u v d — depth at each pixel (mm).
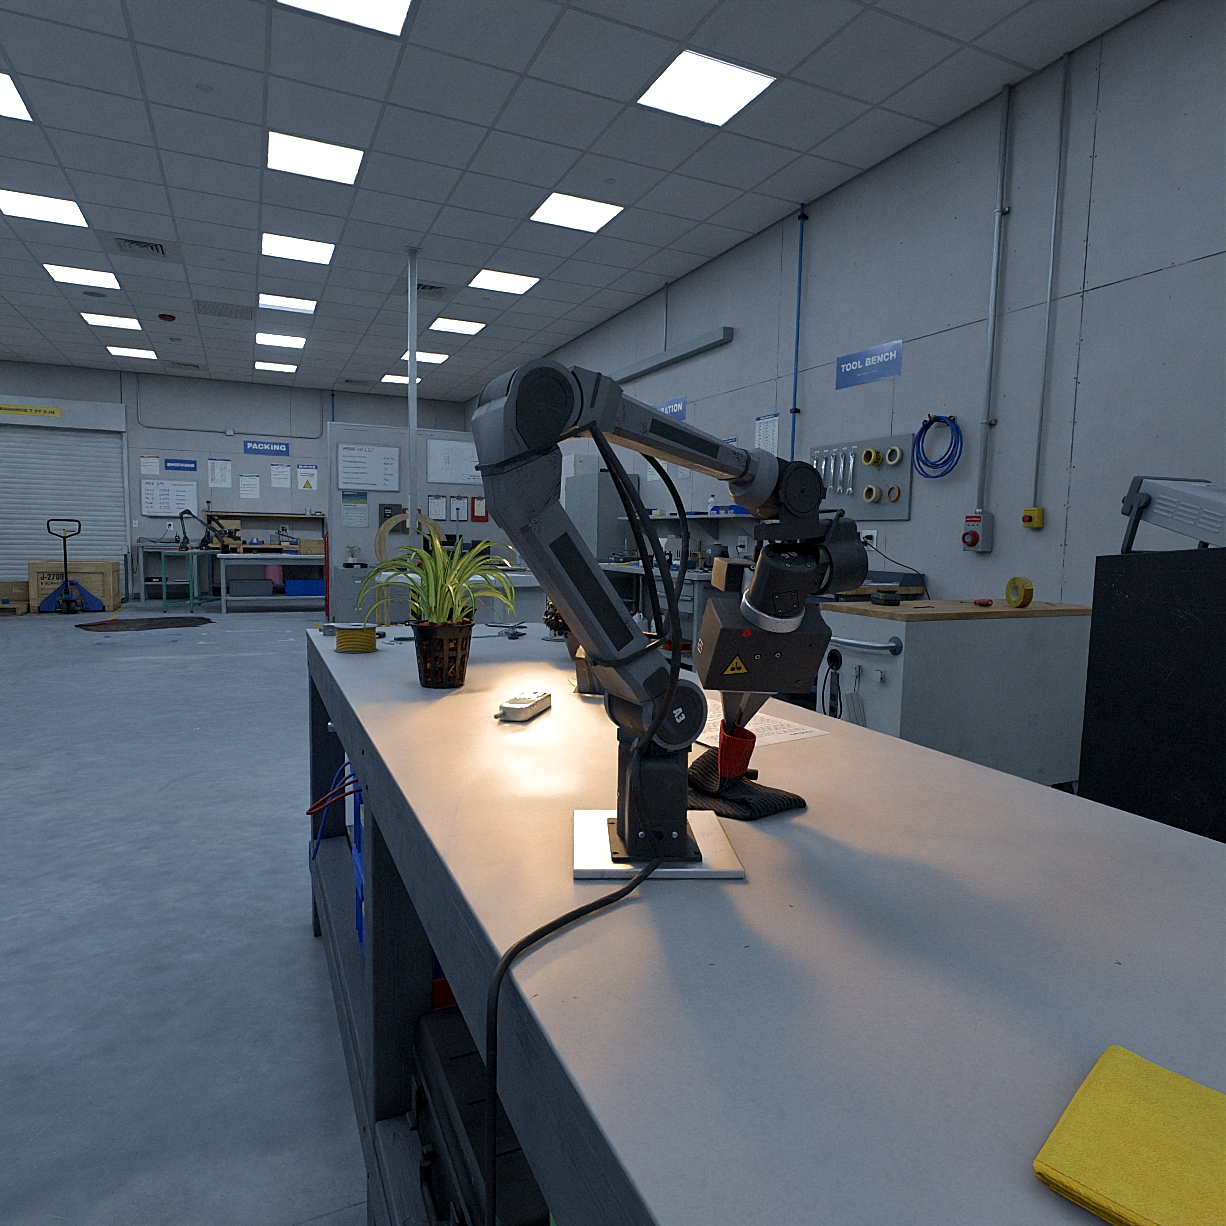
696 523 6704
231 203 5841
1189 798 1621
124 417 12139
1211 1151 356
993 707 3142
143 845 2882
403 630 2277
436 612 1449
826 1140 375
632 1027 458
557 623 1745
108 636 8281
